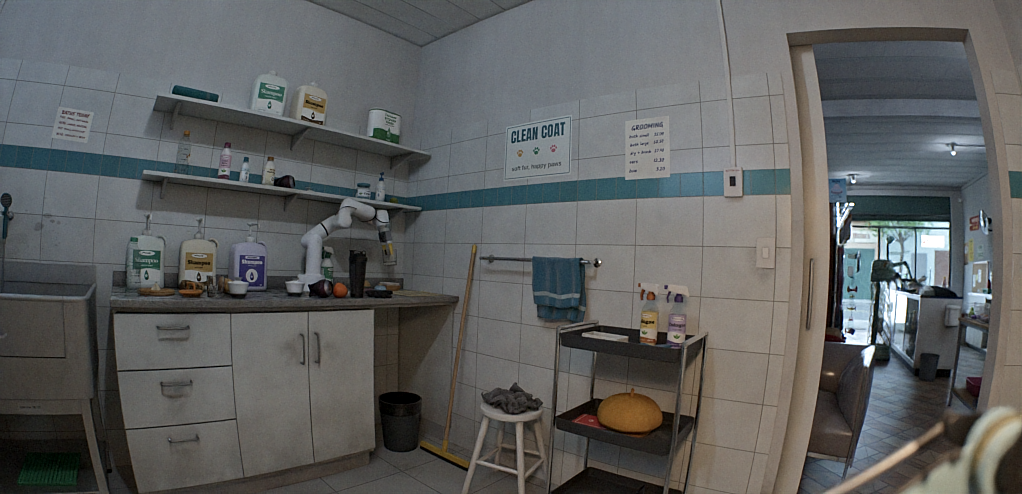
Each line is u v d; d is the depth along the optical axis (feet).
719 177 5.258
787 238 4.676
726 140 5.197
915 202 20.622
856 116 11.583
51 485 2.527
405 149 8.245
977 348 12.951
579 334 5.663
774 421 4.600
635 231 6.003
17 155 3.161
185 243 5.278
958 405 7.411
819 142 4.769
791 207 4.677
